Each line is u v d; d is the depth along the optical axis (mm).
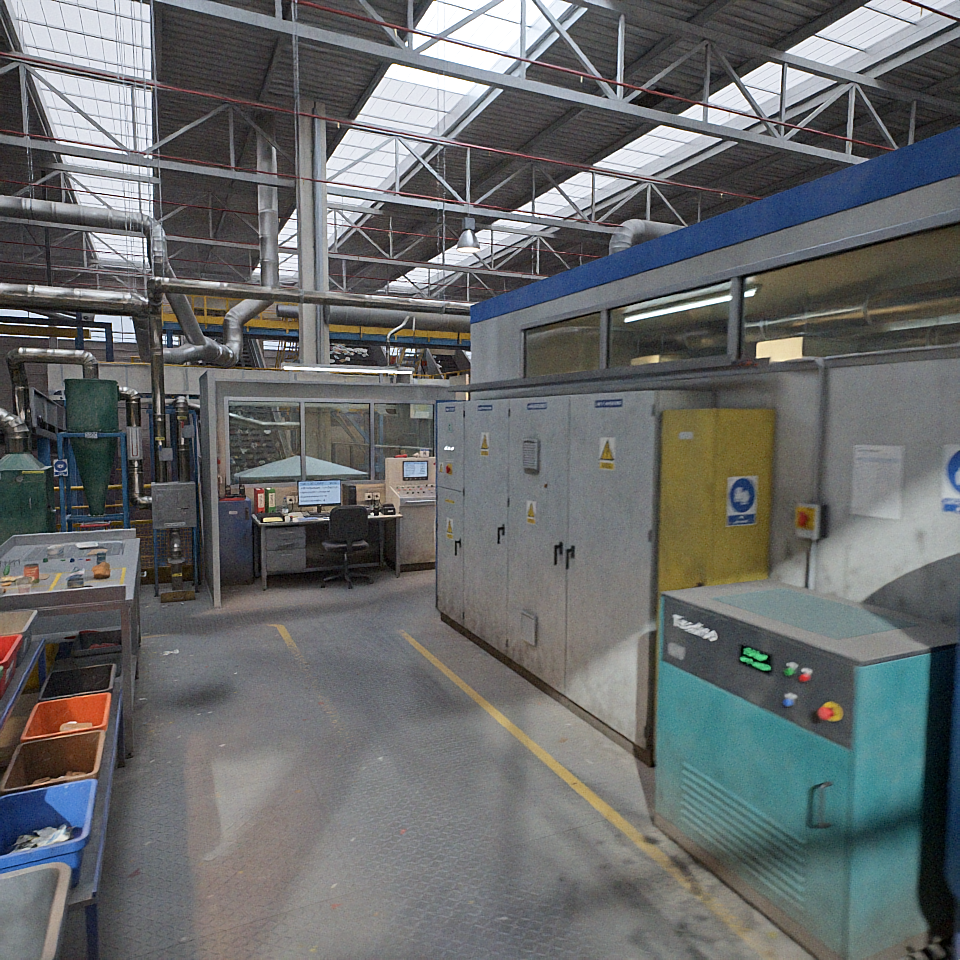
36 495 6544
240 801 3362
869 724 2205
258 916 2593
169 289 5918
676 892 2734
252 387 7964
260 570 8171
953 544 2611
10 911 1877
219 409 7836
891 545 2827
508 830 3130
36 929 1903
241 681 4888
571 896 2704
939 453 2645
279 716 4315
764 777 2537
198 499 7659
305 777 3584
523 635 4827
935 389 2651
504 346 5859
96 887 2131
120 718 3669
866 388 2902
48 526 6616
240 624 6243
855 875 2234
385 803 3344
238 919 2579
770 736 2504
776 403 3318
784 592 3019
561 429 4324
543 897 2697
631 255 4271
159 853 2967
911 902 2368
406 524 8334
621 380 4402
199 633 5980
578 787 3497
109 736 3169
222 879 2799
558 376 4534
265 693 4675
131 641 4895
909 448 2747
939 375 2636
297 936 2494
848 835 2242
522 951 2427
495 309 5981
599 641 4024
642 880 2801
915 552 2740
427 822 3188
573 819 3219
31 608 3530
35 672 4275
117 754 3833
